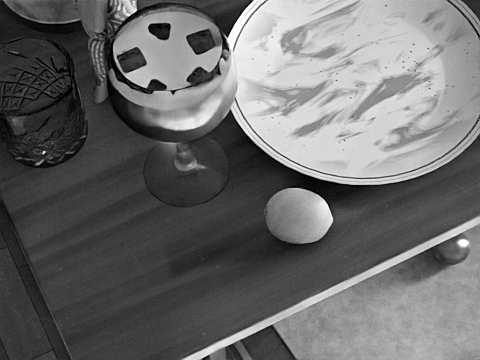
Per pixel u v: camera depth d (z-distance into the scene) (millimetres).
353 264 920
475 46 1012
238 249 931
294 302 904
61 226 950
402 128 981
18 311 1737
